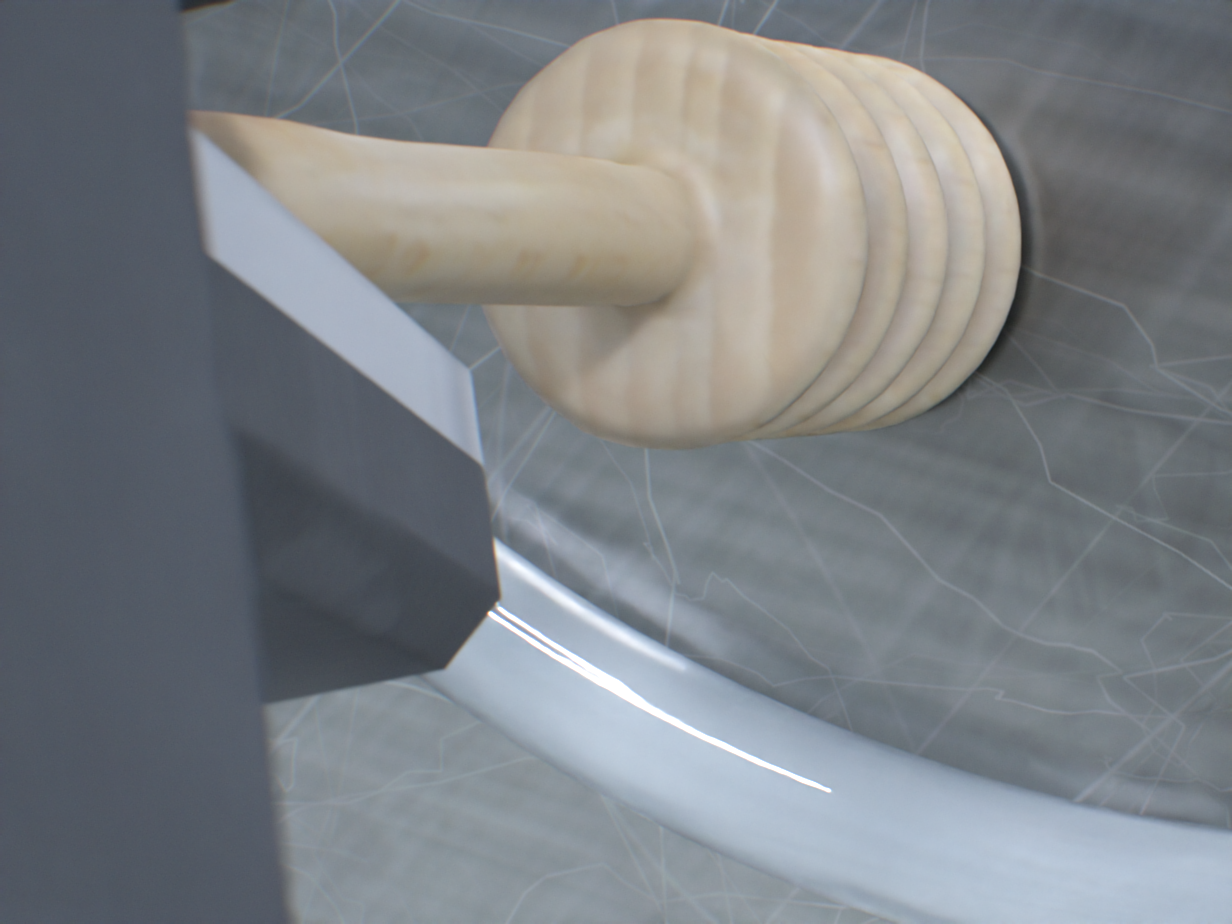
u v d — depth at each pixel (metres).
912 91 0.172
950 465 0.181
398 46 0.191
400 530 0.090
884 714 0.184
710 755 0.178
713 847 0.180
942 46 0.180
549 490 0.190
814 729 0.179
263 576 0.083
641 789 0.179
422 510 0.093
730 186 0.156
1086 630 0.179
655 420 0.159
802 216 0.155
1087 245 0.178
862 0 0.181
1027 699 0.181
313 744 0.196
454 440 0.099
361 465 0.087
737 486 0.186
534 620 0.182
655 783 0.179
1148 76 0.176
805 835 0.176
